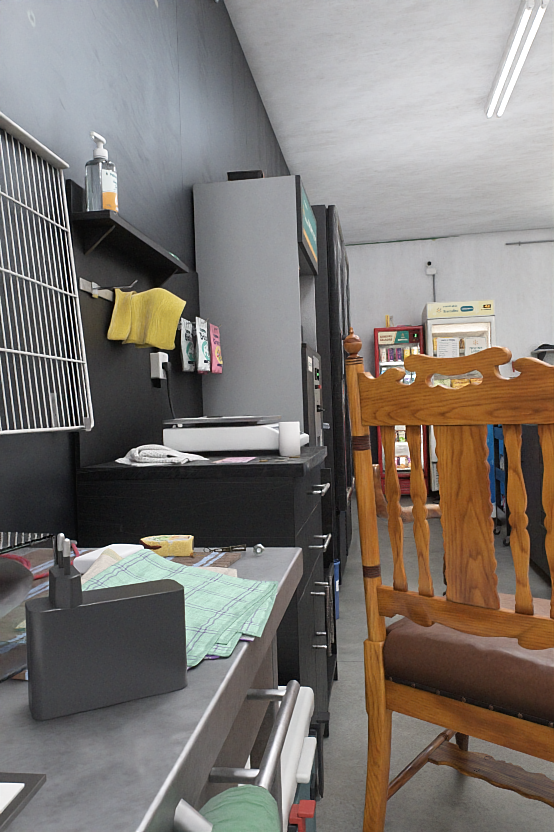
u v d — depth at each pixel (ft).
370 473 4.328
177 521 4.516
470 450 3.790
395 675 4.306
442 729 6.374
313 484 5.664
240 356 7.822
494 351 3.621
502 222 22.834
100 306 5.046
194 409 7.502
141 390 5.854
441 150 16.219
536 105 13.942
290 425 5.099
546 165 17.489
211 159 8.948
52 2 4.572
